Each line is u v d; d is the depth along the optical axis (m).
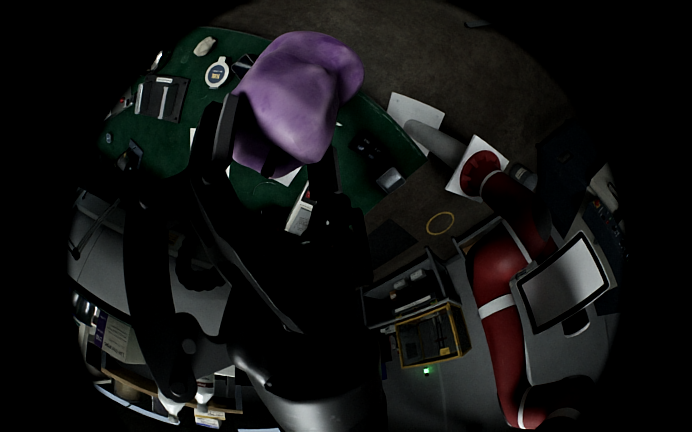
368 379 0.056
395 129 0.316
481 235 1.599
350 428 0.051
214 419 0.318
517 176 0.889
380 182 0.451
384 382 2.500
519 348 0.193
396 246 1.972
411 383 2.112
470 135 0.796
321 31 0.261
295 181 0.428
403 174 0.432
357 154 0.377
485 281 0.309
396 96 0.641
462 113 0.662
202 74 0.098
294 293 0.053
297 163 0.086
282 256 0.058
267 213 0.501
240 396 0.429
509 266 0.262
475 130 0.748
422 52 0.347
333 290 0.076
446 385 1.674
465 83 0.455
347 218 0.099
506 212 0.308
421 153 0.370
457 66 0.363
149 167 0.213
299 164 0.088
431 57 0.363
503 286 0.274
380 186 0.432
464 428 1.106
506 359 0.202
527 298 0.249
